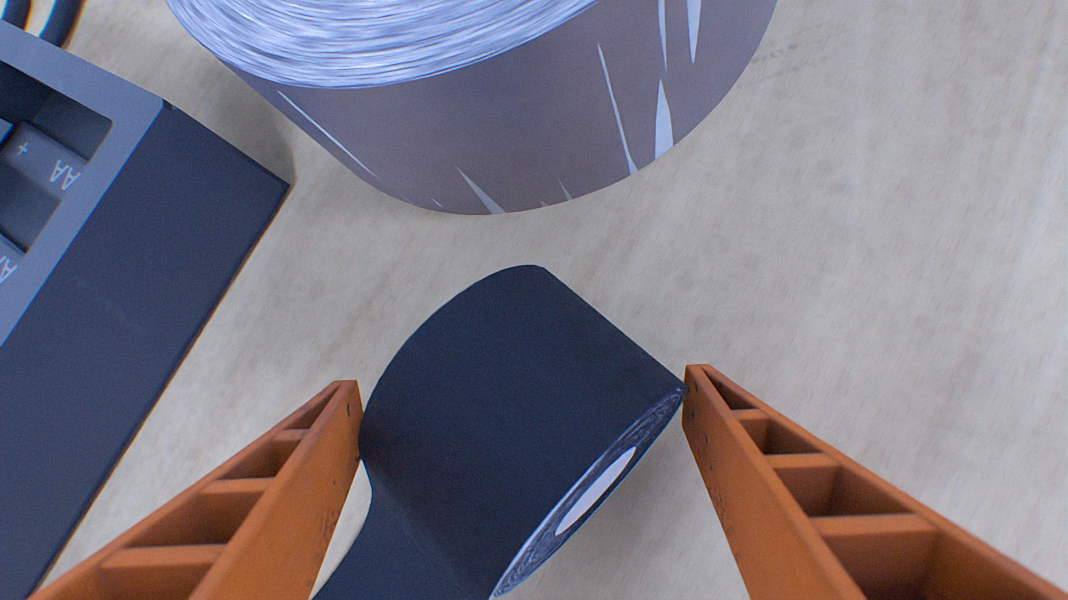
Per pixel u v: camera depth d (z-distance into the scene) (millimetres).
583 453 70
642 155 120
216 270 141
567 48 86
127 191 116
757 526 66
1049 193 100
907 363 99
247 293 147
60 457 128
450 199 127
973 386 96
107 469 139
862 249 107
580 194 126
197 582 57
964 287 100
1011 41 109
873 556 57
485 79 87
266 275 147
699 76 109
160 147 118
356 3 95
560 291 89
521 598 107
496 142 103
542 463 70
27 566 132
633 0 83
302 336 138
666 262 117
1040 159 102
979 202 103
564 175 117
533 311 82
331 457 82
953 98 109
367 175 132
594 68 91
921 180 107
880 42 117
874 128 112
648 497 105
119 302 124
